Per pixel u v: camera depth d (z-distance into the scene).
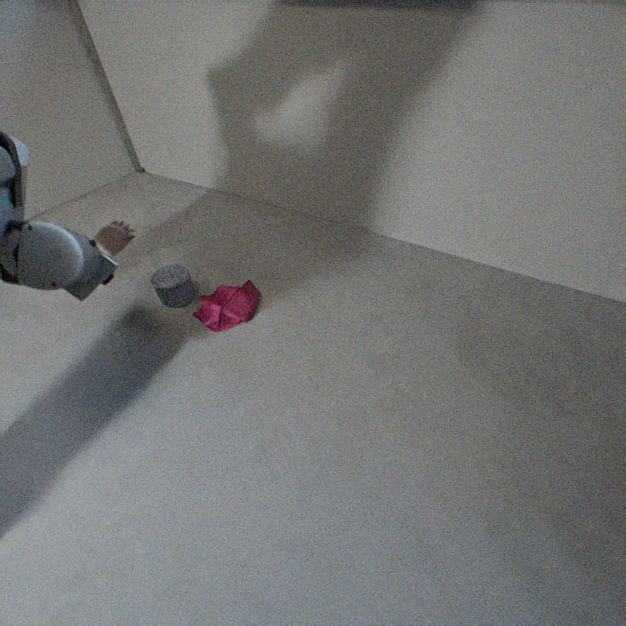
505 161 0.780
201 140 1.183
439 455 0.584
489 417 0.632
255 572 0.472
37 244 0.487
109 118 1.279
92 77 1.188
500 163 0.788
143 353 0.747
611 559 0.478
